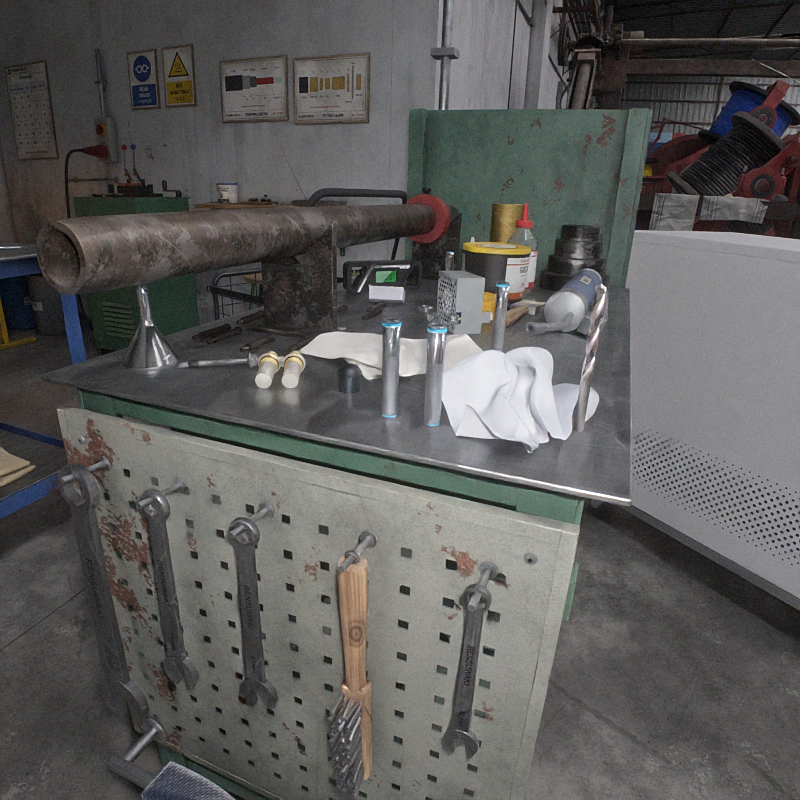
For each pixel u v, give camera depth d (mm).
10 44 3388
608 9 12453
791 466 1227
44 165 3616
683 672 1209
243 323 778
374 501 428
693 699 1139
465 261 979
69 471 506
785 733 1055
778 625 1348
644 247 1464
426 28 2454
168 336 704
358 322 809
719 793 941
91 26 3112
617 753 1022
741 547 1363
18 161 3699
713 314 1331
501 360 459
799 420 1197
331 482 437
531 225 1039
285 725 580
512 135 1237
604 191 1205
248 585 464
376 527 436
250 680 505
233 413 473
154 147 3229
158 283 3044
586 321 764
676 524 1520
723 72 3523
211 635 574
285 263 710
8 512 1356
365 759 501
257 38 2766
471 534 405
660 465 1536
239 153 3030
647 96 19630
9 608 1314
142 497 480
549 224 1273
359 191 1465
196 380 549
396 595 453
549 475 387
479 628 387
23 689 1098
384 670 490
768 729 1065
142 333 575
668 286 1424
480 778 493
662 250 1420
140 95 3136
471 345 653
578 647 1279
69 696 1092
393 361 457
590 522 1785
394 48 2537
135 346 574
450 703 473
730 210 3770
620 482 380
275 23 2704
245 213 572
